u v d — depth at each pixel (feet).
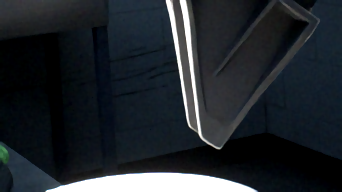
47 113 10.898
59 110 10.512
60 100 10.506
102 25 9.050
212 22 1.460
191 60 1.456
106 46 9.133
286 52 1.444
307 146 11.648
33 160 10.872
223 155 12.138
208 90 1.471
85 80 11.095
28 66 10.726
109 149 9.263
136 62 11.399
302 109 11.646
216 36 1.464
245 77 1.478
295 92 11.736
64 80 10.963
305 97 11.555
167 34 11.572
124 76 11.336
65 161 10.612
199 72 1.460
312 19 1.427
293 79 11.738
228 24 1.465
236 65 1.474
